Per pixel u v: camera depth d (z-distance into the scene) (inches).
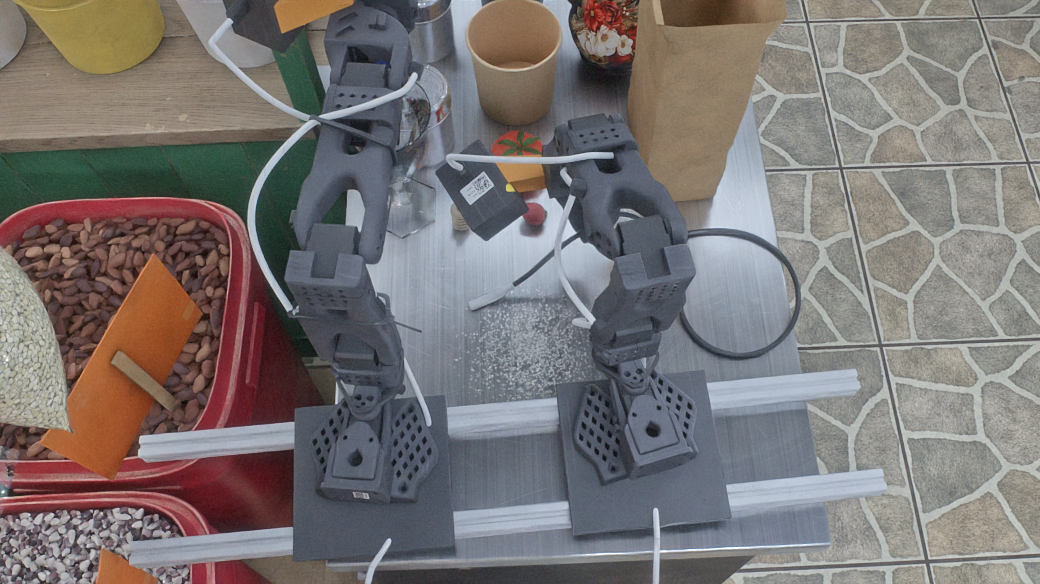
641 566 37.13
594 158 25.99
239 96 47.14
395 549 29.36
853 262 77.40
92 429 34.08
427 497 30.10
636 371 29.05
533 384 32.92
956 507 68.18
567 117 38.10
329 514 29.87
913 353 73.70
